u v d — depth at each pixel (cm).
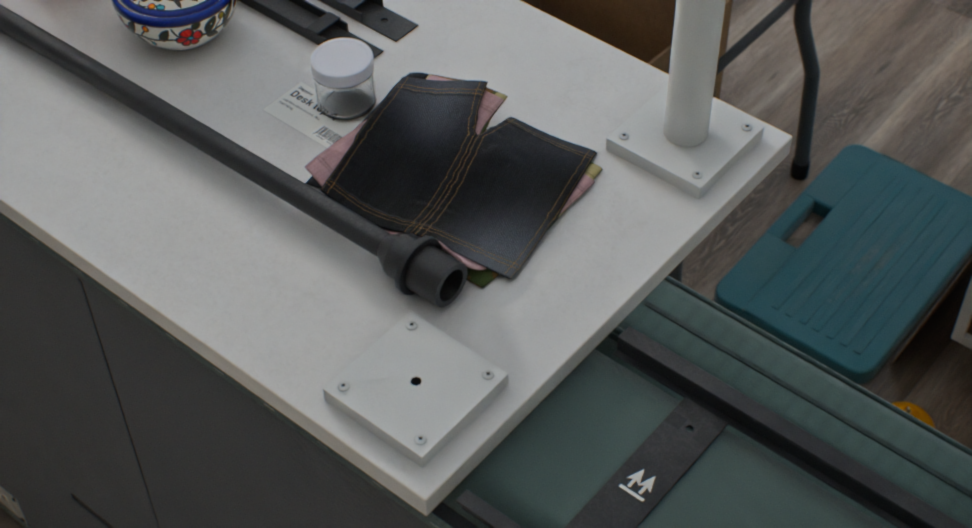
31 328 152.1
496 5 147.5
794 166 254.9
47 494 188.0
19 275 144.7
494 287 122.5
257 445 129.9
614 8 271.5
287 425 122.7
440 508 114.3
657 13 264.5
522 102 137.8
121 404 147.6
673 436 114.8
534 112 136.9
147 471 155.0
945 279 237.0
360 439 112.3
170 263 124.5
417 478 109.9
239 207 128.9
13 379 167.4
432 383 114.1
